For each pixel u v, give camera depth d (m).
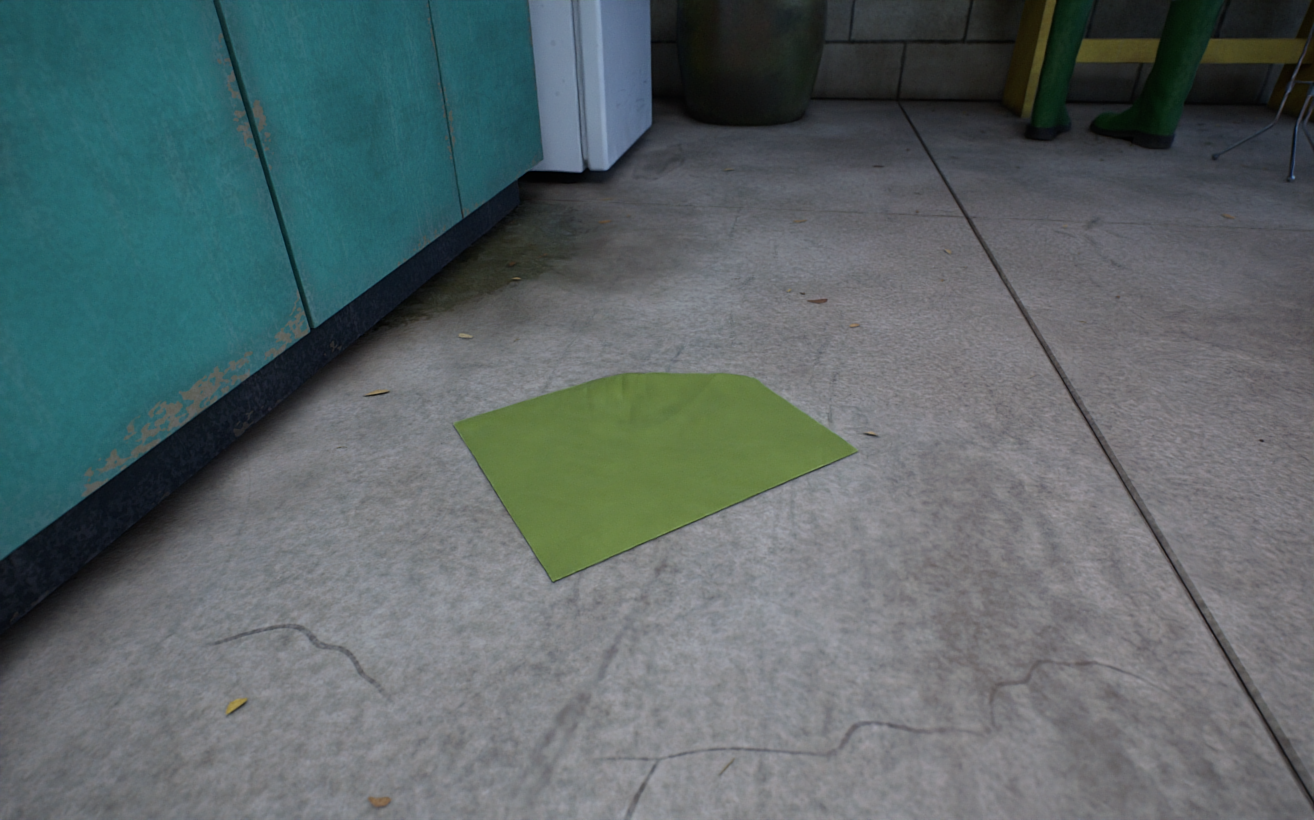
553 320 1.067
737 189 1.662
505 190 1.507
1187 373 0.899
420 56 1.018
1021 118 2.328
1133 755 0.472
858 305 1.094
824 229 1.405
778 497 0.706
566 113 1.617
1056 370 0.924
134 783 0.468
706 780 0.463
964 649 0.547
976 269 1.211
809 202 1.563
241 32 0.692
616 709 0.508
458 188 1.171
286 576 0.625
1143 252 1.266
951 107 2.521
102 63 0.558
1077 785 0.456
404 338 1.024
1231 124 2.190
